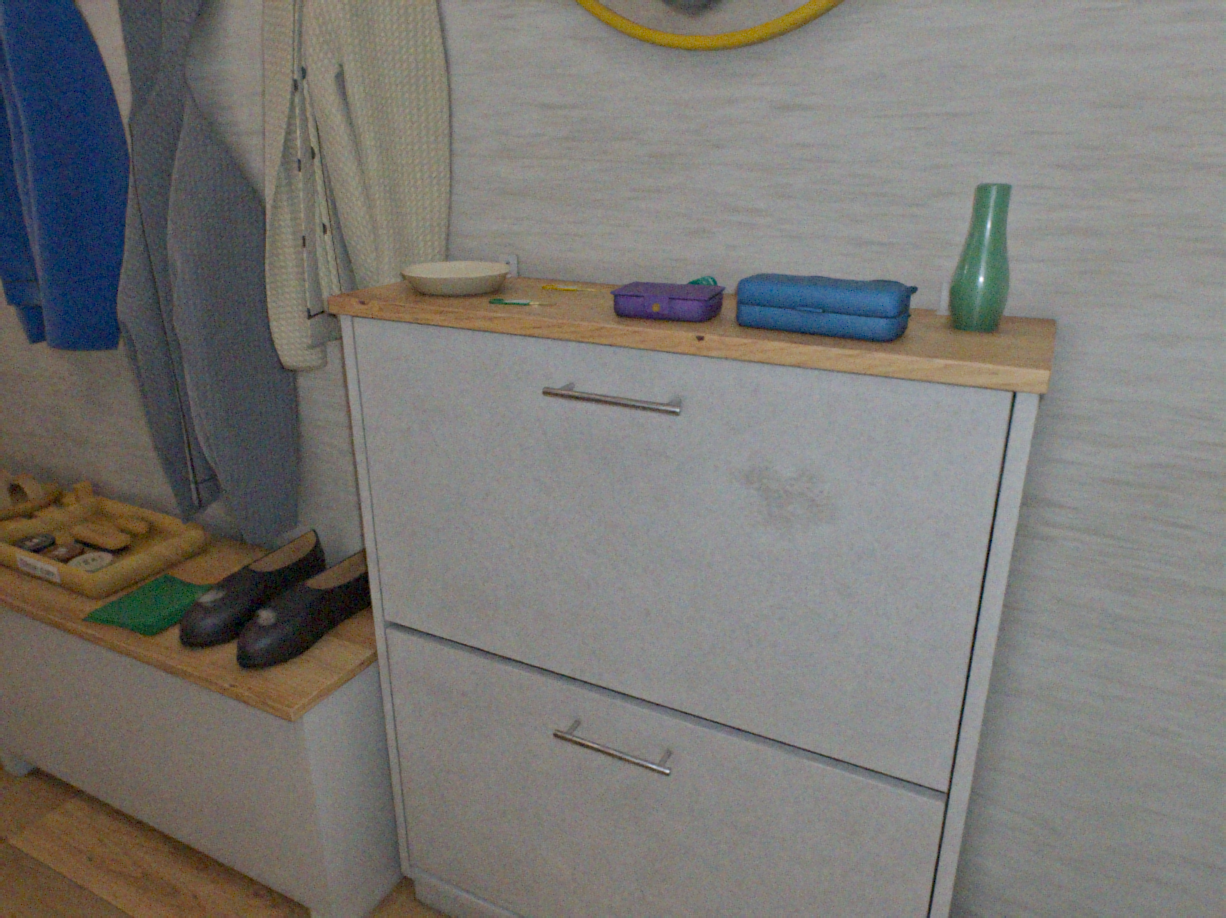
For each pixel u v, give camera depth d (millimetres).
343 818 1315
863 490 834
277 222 1243
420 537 1133
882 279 993
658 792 1078
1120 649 997
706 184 1053
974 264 840
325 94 1113
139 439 1755
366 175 1158
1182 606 953
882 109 938
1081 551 984
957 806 892
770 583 913
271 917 1407
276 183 1225
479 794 1239
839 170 978
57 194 1473
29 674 1552
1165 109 825
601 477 971
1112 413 926
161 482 1766
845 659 899
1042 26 850
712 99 1019
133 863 1513
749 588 926
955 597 824
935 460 793
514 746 1173
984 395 756
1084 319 911
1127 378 909
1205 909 1044
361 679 1302
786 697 947
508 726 1167
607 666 1053
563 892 1220
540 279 1189
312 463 1537
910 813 920
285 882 1361
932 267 964
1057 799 1088
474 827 1267
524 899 1265
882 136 946
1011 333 853
